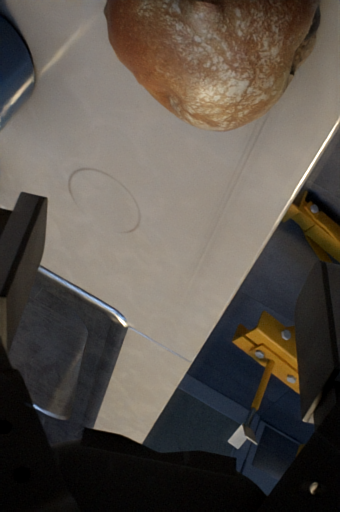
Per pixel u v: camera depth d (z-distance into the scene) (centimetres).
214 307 48.2
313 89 29.9
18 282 14.0
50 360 92.8
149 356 60.0
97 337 61.7
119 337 59.0
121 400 72.1
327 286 15.3
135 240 46.4
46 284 58.2
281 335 132.0
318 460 11.1
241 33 23.2
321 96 30.0
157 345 57.5
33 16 34.6
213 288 46.4
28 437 10.2
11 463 9.8
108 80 35.6
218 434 260.4
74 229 49.2
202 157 36.7
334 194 156.7
